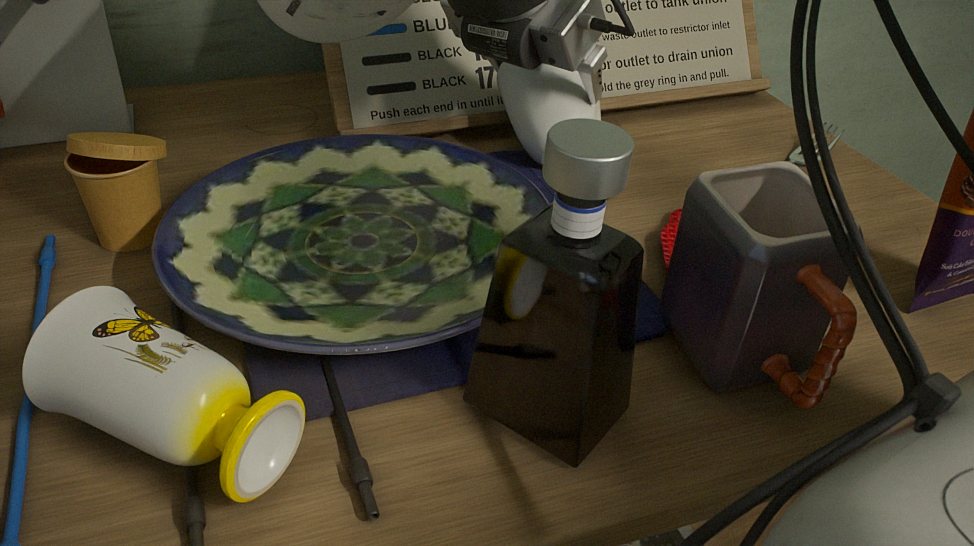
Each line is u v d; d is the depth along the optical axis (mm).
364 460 446
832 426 488
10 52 698
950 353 545
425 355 525
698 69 853
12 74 707
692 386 513
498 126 809
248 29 890
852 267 340
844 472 284
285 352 524
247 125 797
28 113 729
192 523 411
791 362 499
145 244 621
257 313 523
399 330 509
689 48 849
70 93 731
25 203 671
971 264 561
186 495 429
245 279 557
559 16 619
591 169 369
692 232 488
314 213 631
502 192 646
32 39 698
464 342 536
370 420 483
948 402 294
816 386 454
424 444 469
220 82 880
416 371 512
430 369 514
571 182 376
